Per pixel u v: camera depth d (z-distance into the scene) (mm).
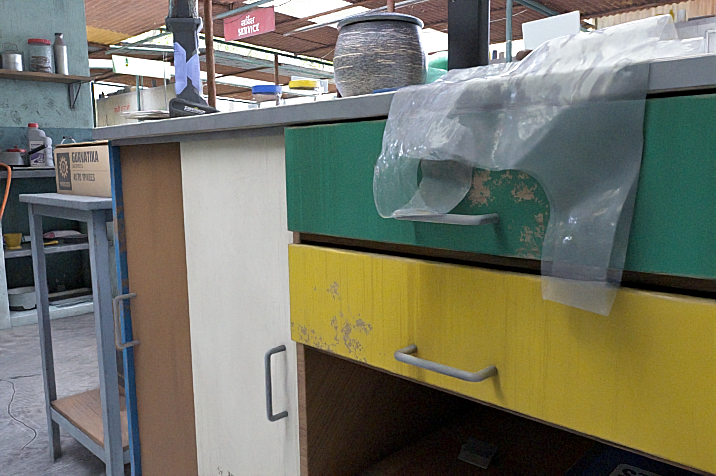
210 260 970
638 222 469
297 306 786
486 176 563
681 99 439
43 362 1620
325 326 750
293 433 859
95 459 1667
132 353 1249
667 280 477
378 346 688
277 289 850
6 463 1652
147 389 1219
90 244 1300
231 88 13760
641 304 474
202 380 1030
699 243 440
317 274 751
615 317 490
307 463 839
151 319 1172
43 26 3489
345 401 884
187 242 1017
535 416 552
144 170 1127
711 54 422
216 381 997
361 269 694
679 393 461
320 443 853
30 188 3509
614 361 495
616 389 496
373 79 779
